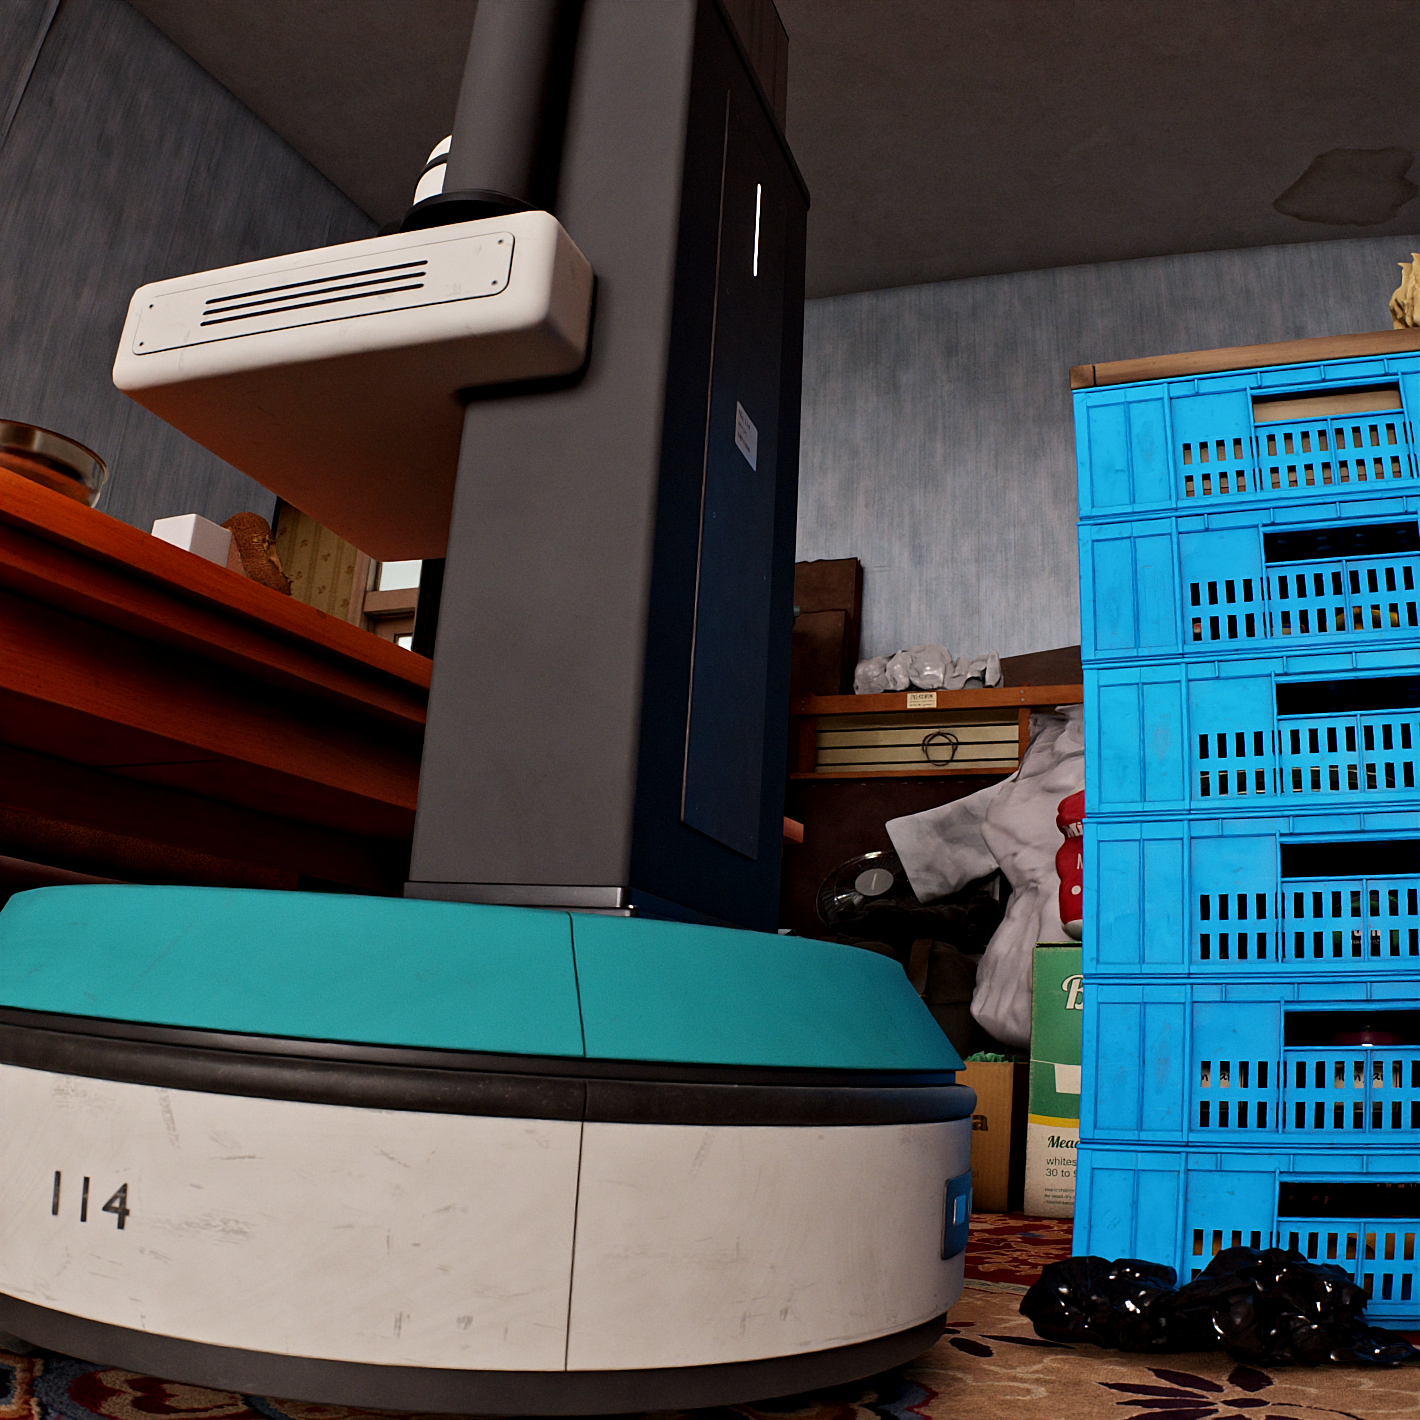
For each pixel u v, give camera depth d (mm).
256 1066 519
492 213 719
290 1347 491
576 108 802
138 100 2893
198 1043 536
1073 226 3616
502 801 688
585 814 672
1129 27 2800
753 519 877
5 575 756
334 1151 511
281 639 940
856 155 3387
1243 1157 885
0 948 623
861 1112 600
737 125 873
